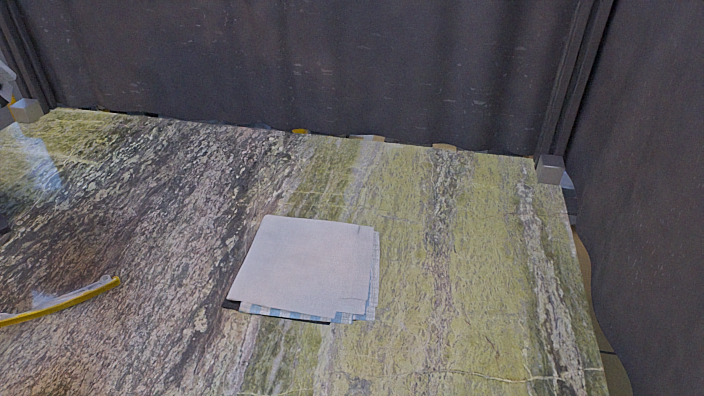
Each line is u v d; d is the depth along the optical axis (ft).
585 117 2.527
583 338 1.844
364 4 2.604
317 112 3.039
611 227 1.959
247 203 2.523
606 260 1.910
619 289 1.752
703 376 1.211
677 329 1.428
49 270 2.129
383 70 2.811
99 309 1.954
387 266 2.156
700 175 1.350
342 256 2.147
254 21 2.779
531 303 1.984
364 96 2.936
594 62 2.427
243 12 2.780
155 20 2.875
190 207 2.495
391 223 2.395
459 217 2.433
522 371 1.730
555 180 2.638
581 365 1.749
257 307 1.946
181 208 2.488
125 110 3.358
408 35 2.637
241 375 1.717
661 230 1.517
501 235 2.323
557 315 1.934
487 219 2.420
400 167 2.798
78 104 3.395
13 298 1.999
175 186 2.644
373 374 1.722
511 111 2.802
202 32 2.889
